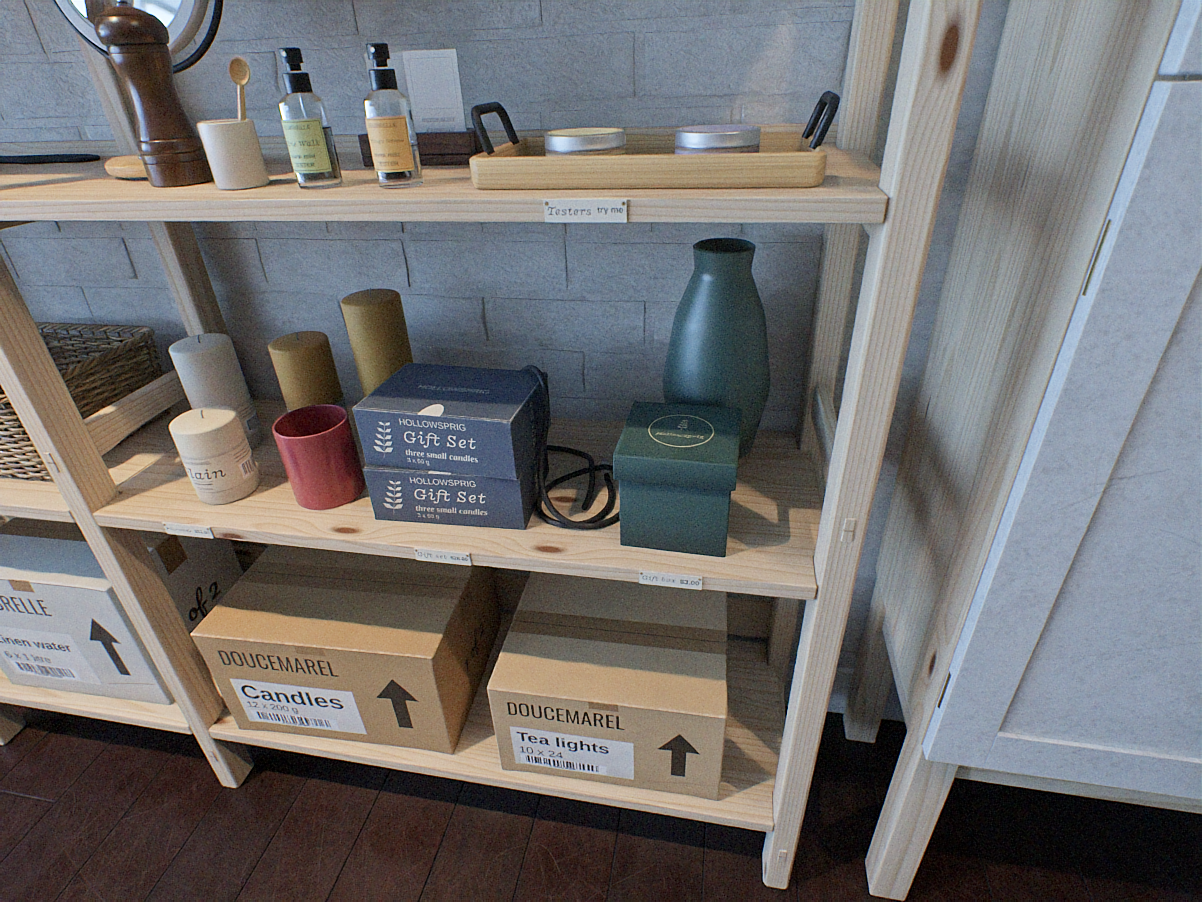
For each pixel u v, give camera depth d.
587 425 0.902
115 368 0.875
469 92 0.741
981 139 0.648
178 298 0.893
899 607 0.818
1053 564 0.542
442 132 0.642
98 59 0.747
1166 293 0.425
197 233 0.902
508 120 0.586
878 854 0.851
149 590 0.851
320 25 0.736
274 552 1.005
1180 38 0.365
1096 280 0.432
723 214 0.462
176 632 0.899
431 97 0.637
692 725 0.780
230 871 0.937
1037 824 0.951
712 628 0.878
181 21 0.613
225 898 0.907
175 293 0.890
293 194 0.537
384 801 1.018
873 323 0.480
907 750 0.763
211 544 1.071
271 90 0.783
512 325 0.878
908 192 0.433
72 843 0.980
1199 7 0.352
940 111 0.406
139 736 1.136
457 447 0.664
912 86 0.405
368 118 0.513
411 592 0.917
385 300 0.773
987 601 0.573
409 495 0.706
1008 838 0.936
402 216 0.508
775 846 0.840
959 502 0.643
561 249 0.814
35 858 0.963
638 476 0.623
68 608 0.924
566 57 0.705
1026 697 0.627
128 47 0.542
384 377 0.808
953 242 0.709
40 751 1.117
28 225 0.945
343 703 0.892
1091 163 0.446
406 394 0.695
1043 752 0.652
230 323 0.964
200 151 0.602
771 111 0.694
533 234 0.812
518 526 0.704
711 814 0.833
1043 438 0.490
